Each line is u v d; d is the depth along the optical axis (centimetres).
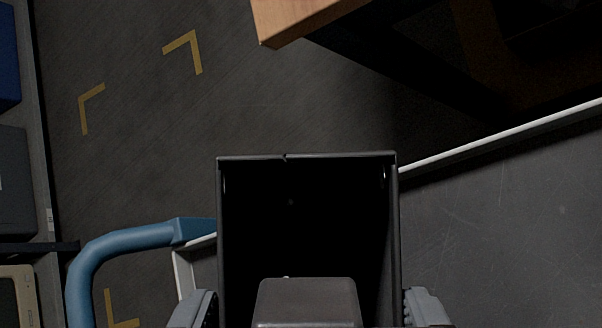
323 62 160.6
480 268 46.7
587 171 43.2
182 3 191.0
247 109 173.3
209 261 61.5
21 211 198.5
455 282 47.7
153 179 191.6
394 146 147.6
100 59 210.5
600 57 102.0
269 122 168.7
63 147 217.7
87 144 210.6
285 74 167.0
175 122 188.4
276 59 169.1
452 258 48.0
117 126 202.9
